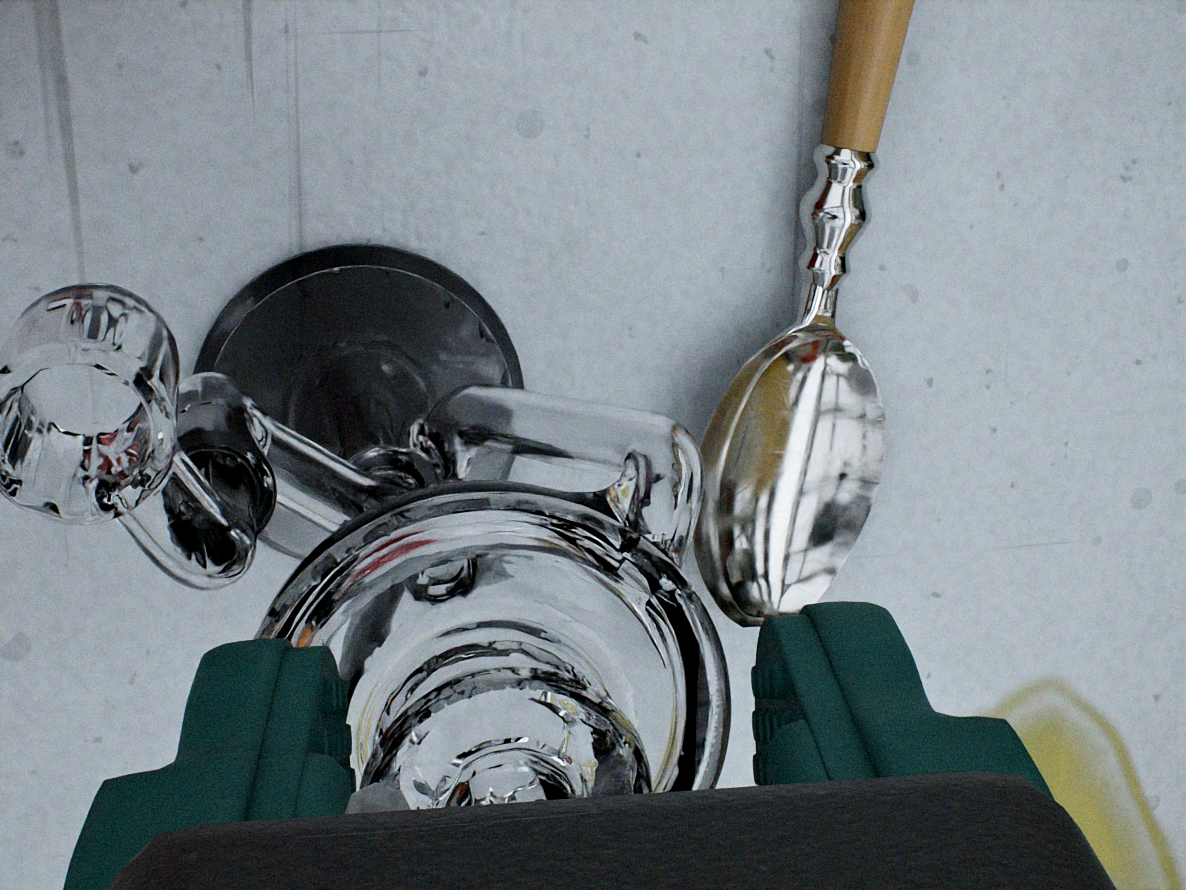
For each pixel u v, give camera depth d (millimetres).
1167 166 292
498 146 269
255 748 129
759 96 275
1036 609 311
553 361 281
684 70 272
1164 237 295
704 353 285
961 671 311
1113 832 326
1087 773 322
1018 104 284
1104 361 299
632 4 267
